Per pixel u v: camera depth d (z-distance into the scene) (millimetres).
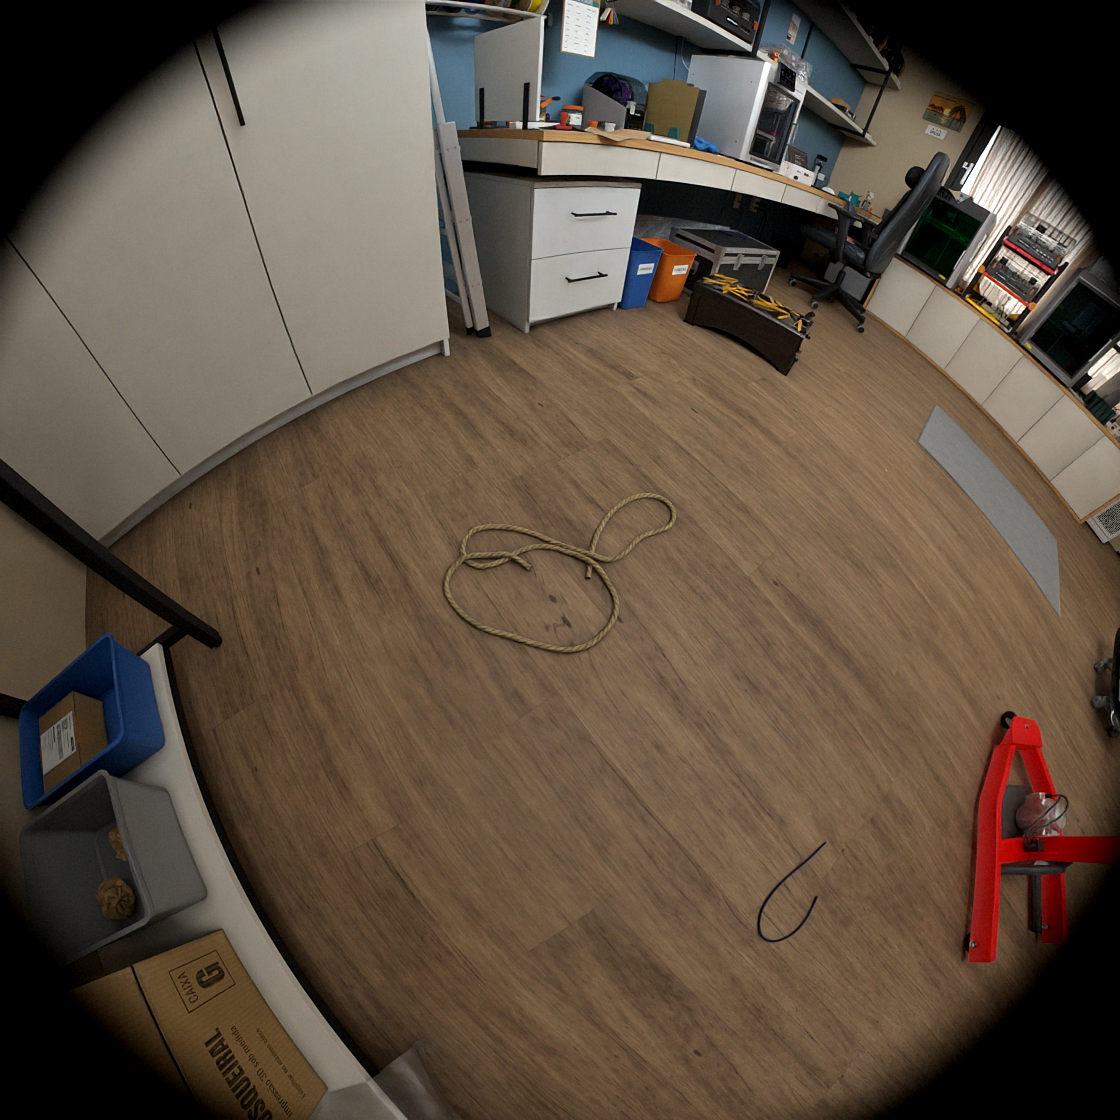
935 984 403
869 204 1723
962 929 461
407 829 642
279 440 1091
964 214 1221
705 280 1395
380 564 901
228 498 977
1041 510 1328
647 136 844
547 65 797
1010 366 1441
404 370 1263
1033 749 620
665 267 1454
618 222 1140
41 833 284
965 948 433
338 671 777
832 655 848
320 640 805
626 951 542
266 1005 321
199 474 1008
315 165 539
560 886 608
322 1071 279
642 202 1629
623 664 823
